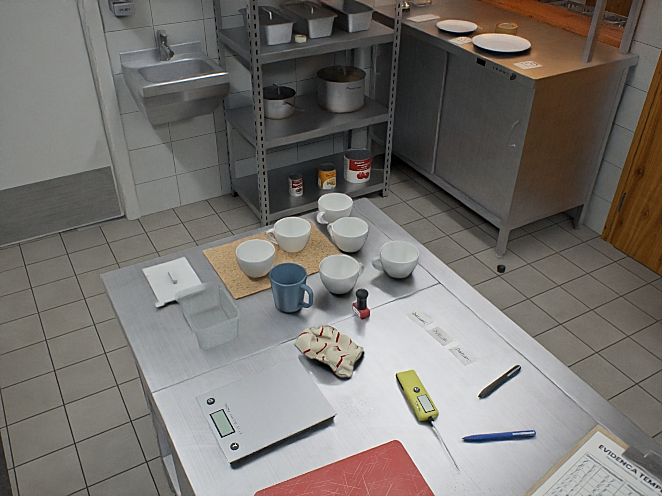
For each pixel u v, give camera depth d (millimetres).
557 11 3291
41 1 2654
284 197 3385
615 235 3183
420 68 3226
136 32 2879
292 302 1386
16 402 2324
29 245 3154
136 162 3214
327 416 1150
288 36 2860
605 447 1115
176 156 3312
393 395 1214
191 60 2975
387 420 1164
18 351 2541
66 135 3001
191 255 1585
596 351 2587
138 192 3309
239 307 1422
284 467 1078
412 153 3512
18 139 2898
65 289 2871
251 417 1146
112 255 3094
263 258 1541
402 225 3355
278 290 1366
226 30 3035
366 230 1604
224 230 3291
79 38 2805
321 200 1711
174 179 3377
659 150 2832
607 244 3234
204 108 2965
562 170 2986
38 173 3027
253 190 3443
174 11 2916
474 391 1225
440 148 3307
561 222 3402
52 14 2700
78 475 2074
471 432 1144
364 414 1175
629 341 2639
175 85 2731
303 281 1366
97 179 3195
